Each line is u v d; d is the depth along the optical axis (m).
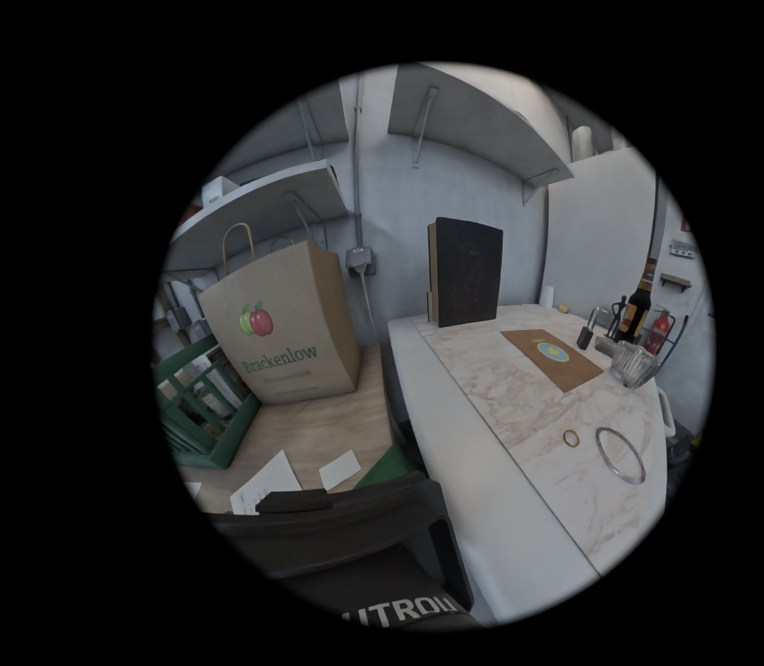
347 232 0.305
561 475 0.060
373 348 0.464
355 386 0.289
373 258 0.347
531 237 0.536
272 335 0.161
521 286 0.675
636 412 0.067
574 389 0.135
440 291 0.287
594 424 0.085
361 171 0.209
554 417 0.109
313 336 0.198
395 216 0.333
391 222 0.340
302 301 0.165
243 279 0.095
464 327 0.331
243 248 0.146
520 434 0.103
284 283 0.137
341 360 0.242
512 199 0.398
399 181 0.268
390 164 0.223
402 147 0.193
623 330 0.182
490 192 0.363
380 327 0.507
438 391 0.164
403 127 0.131
